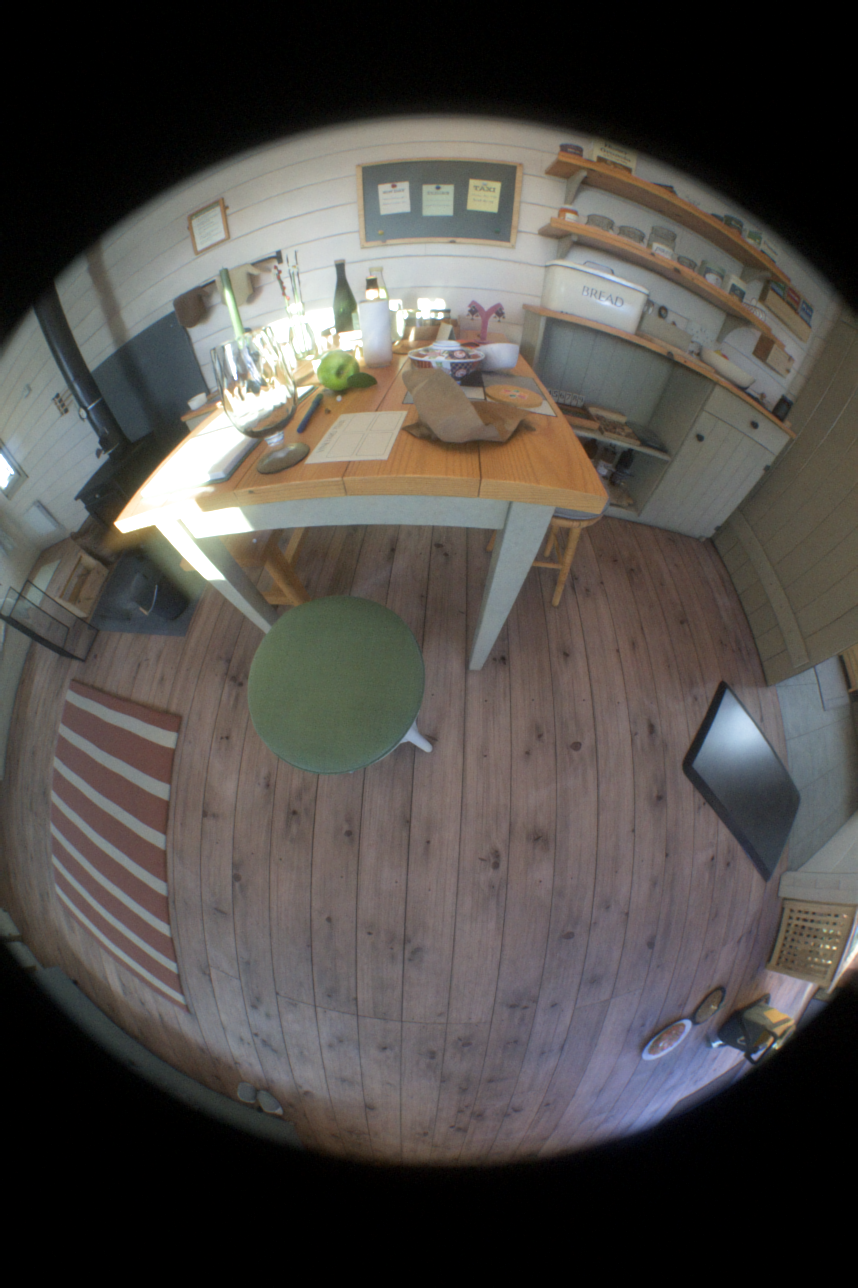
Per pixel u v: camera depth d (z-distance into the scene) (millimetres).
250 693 444
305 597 941
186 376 747
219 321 571
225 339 665
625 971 500
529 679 974
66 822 549
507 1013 465
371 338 407
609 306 454
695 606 1127
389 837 759
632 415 1003
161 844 646
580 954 564
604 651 1020
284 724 421
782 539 809
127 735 810
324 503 375
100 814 633
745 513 1034
